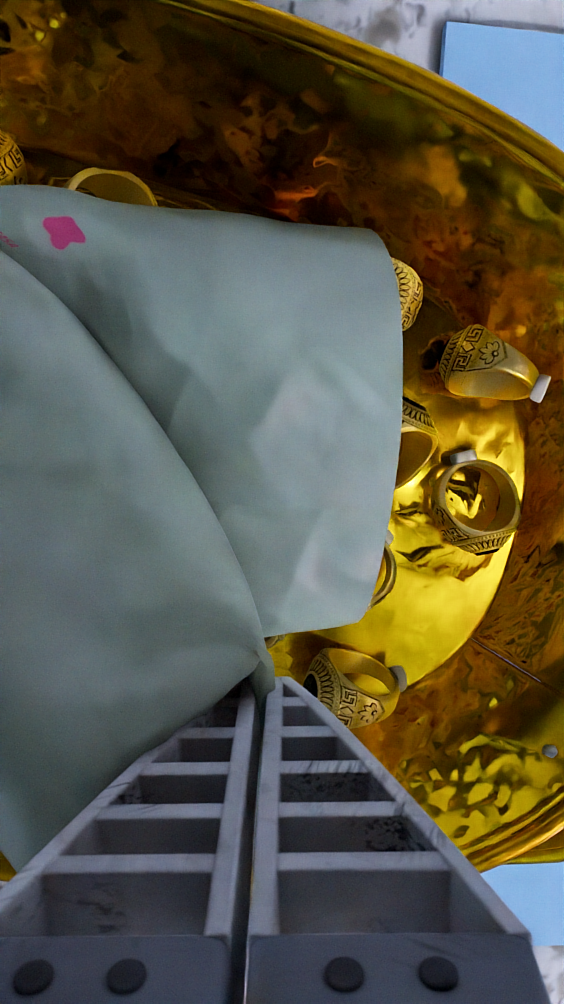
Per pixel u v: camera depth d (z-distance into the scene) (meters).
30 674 0.141
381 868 0.110
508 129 0.184
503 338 0.231
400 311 0.190
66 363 0.163
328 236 0.188
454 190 0.204
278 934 0.108
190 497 0.171
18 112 0.209
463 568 0.241
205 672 0.146
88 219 0.167
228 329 0.172
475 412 0.238
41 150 0.219
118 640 0.149
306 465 0.184
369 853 0.113
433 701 0.238
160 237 0.167
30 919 0.109
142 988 0.091
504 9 0.251
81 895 0.112
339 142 0.202
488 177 0.198
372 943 0.096
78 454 0.161
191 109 0.201
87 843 0.121
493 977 0.091
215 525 0.175
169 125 0.207
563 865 0.277
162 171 0.220
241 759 0.138
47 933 0.113
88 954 0.096
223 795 0.136
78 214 0.167
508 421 0.239
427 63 0.250
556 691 0.221
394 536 0.239
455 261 0.220
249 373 0.175
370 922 0.112
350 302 0.184
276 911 0.104
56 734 0.136
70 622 0.149
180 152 0.213
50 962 0.095
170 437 0.183
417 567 0.240
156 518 0.166
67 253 0.174
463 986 0.090
